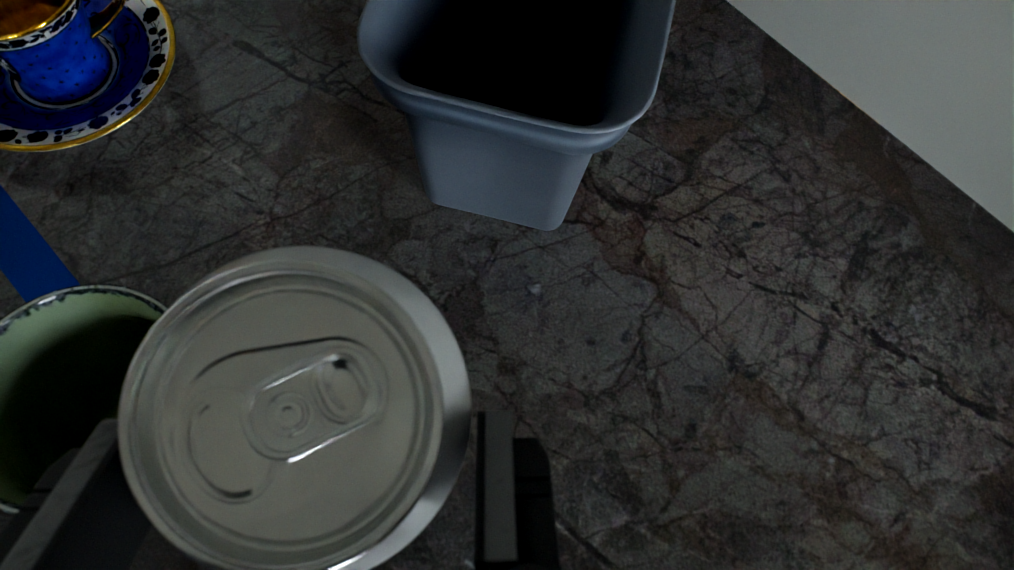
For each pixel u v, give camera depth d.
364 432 0.127
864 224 0.451
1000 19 0.384
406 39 0.330
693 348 0.407
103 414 0.352
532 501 0.123
